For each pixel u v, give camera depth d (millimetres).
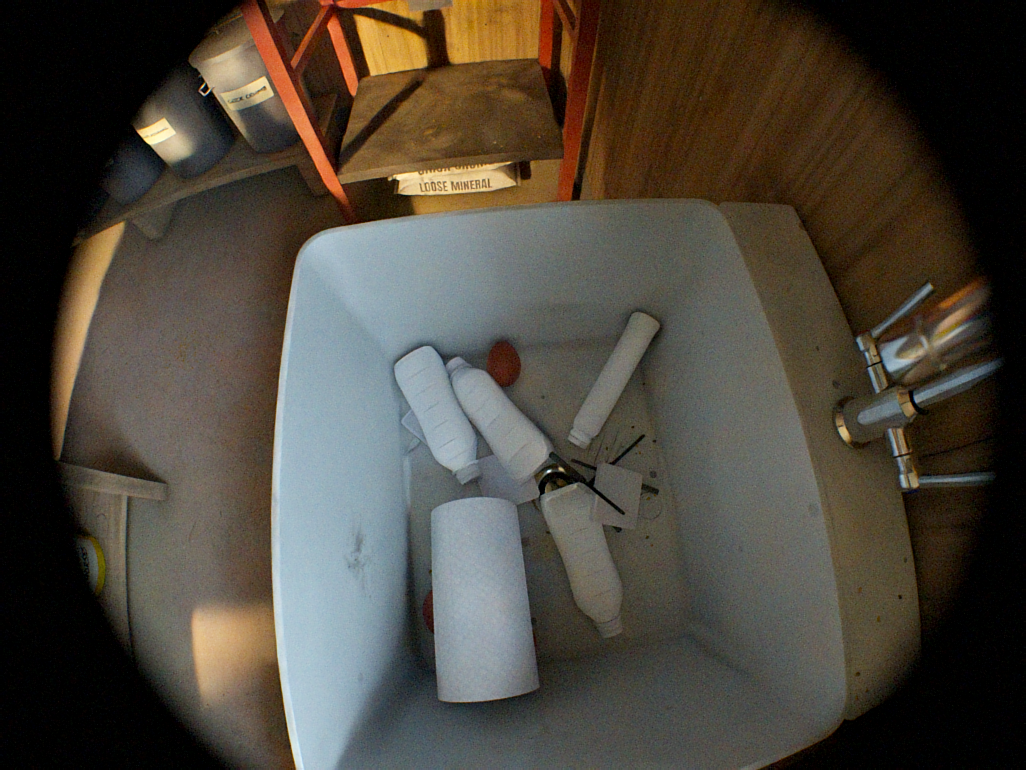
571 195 1381
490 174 1415
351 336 464
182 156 1131
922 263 252
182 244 1421
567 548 526
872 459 301
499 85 1309
